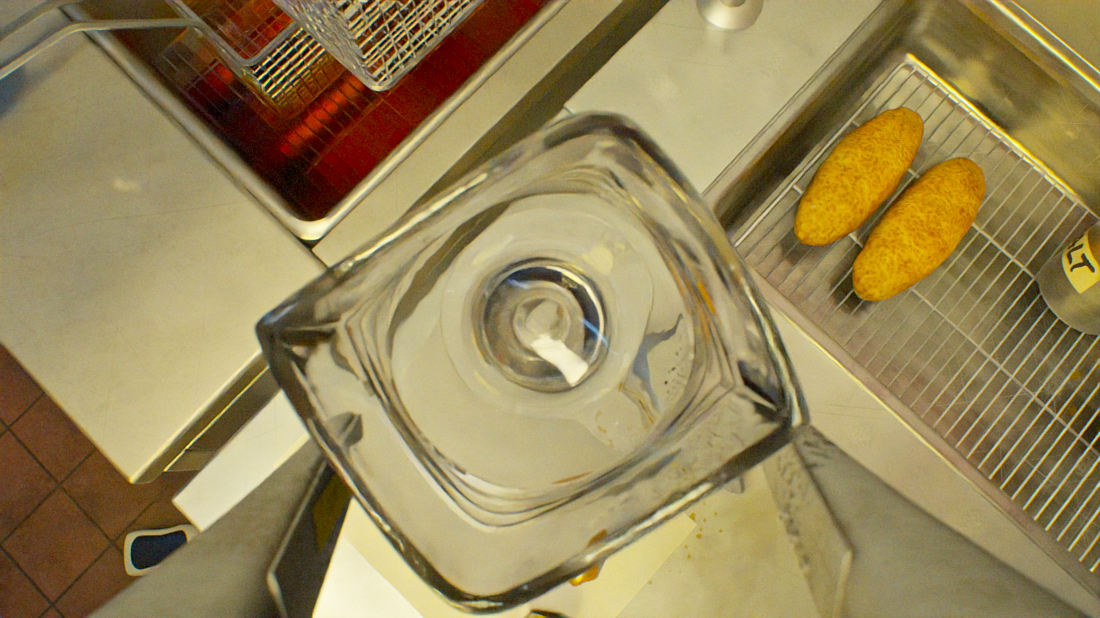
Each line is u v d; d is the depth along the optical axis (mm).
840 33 573
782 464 145
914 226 598
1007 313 636
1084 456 616
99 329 521
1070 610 99
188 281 528
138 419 511
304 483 134
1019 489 591
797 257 640
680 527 505
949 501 513
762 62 567
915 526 116
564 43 566
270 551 118
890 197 652
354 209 540
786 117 557
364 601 493
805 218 610
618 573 499
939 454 515
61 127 546
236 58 625
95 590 1337
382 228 538
